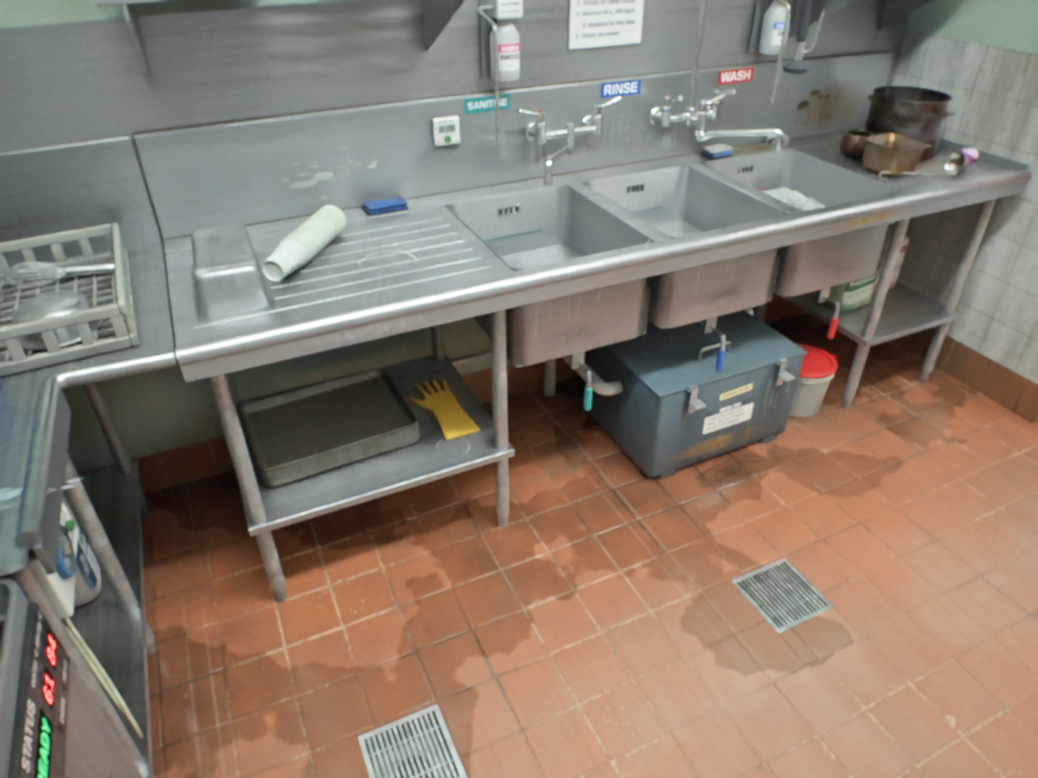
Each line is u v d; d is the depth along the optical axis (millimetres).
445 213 2108
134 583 1829
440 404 2227
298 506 1878
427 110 2086
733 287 2134
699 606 1986
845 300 2690
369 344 2446
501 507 2187
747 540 2188
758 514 2279
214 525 2255
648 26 2279
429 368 2420
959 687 1768
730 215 2318
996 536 2186
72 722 1056
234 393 2199
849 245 2262
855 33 2643
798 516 2271
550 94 2222
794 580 2056
